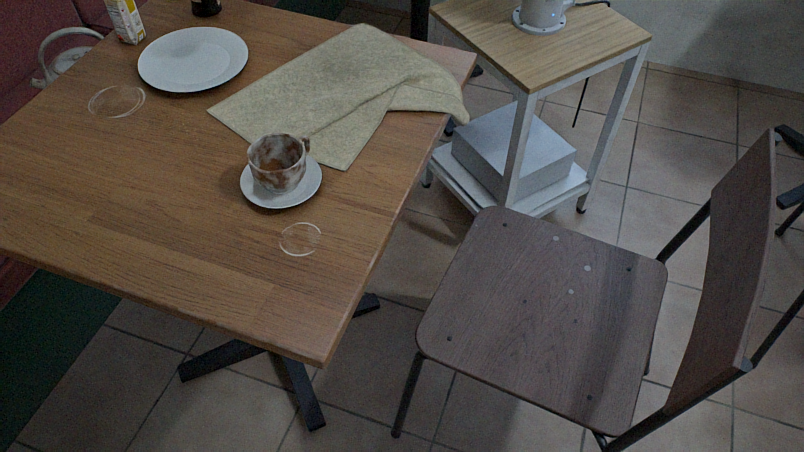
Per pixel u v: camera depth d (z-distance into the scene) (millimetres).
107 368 1581
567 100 2274
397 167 993
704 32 2276
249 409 1515
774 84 2328
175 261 872
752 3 2146
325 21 1255
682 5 2232
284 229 910
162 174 979
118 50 1187
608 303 1181
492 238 1279
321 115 1047
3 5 1501
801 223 1909
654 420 880
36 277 1387
